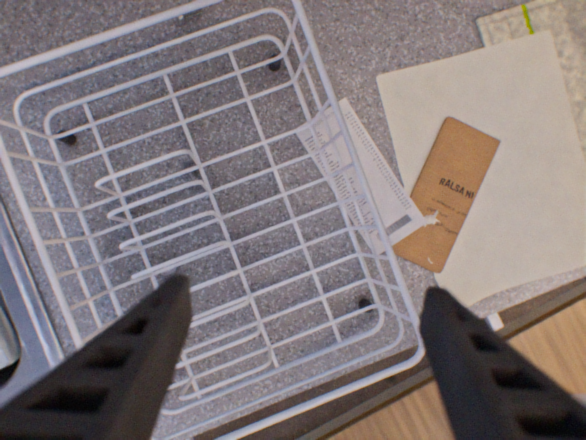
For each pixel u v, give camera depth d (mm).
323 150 507
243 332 502
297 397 1424
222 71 498
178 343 89
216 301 500
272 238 504
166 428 497
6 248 481
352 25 508
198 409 500
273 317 481
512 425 60
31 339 484
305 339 507
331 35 507
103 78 490
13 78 483
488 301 522
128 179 492
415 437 664
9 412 60
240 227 501
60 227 415
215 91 498
